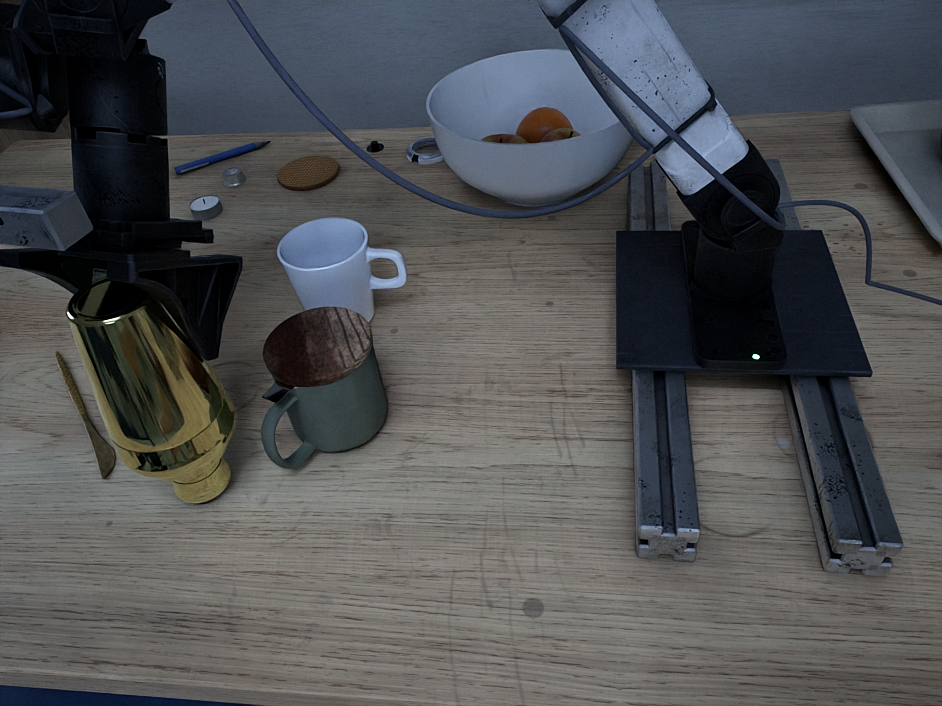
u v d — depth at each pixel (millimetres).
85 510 608
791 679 457
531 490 578
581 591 512
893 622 477
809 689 452
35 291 848
